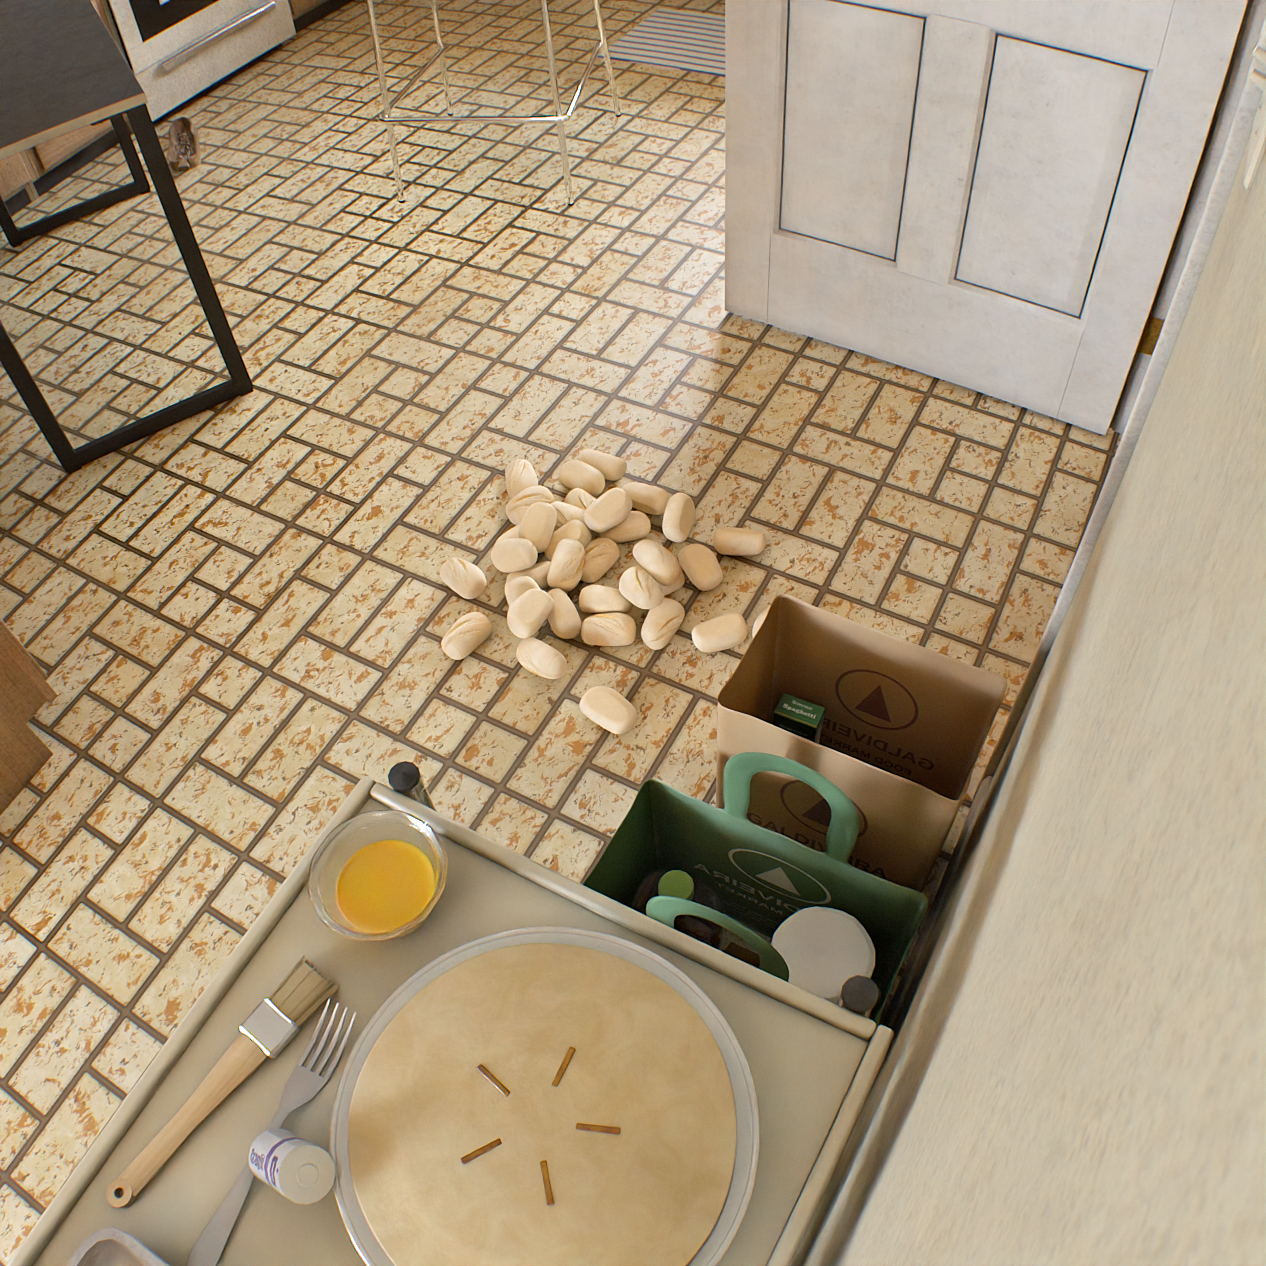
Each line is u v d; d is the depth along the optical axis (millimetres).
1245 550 267
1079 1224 166
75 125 1706
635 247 2605
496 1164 538
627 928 678
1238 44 1445
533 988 605
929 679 1320
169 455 2212
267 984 660
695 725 1728
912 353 2208
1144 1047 179
